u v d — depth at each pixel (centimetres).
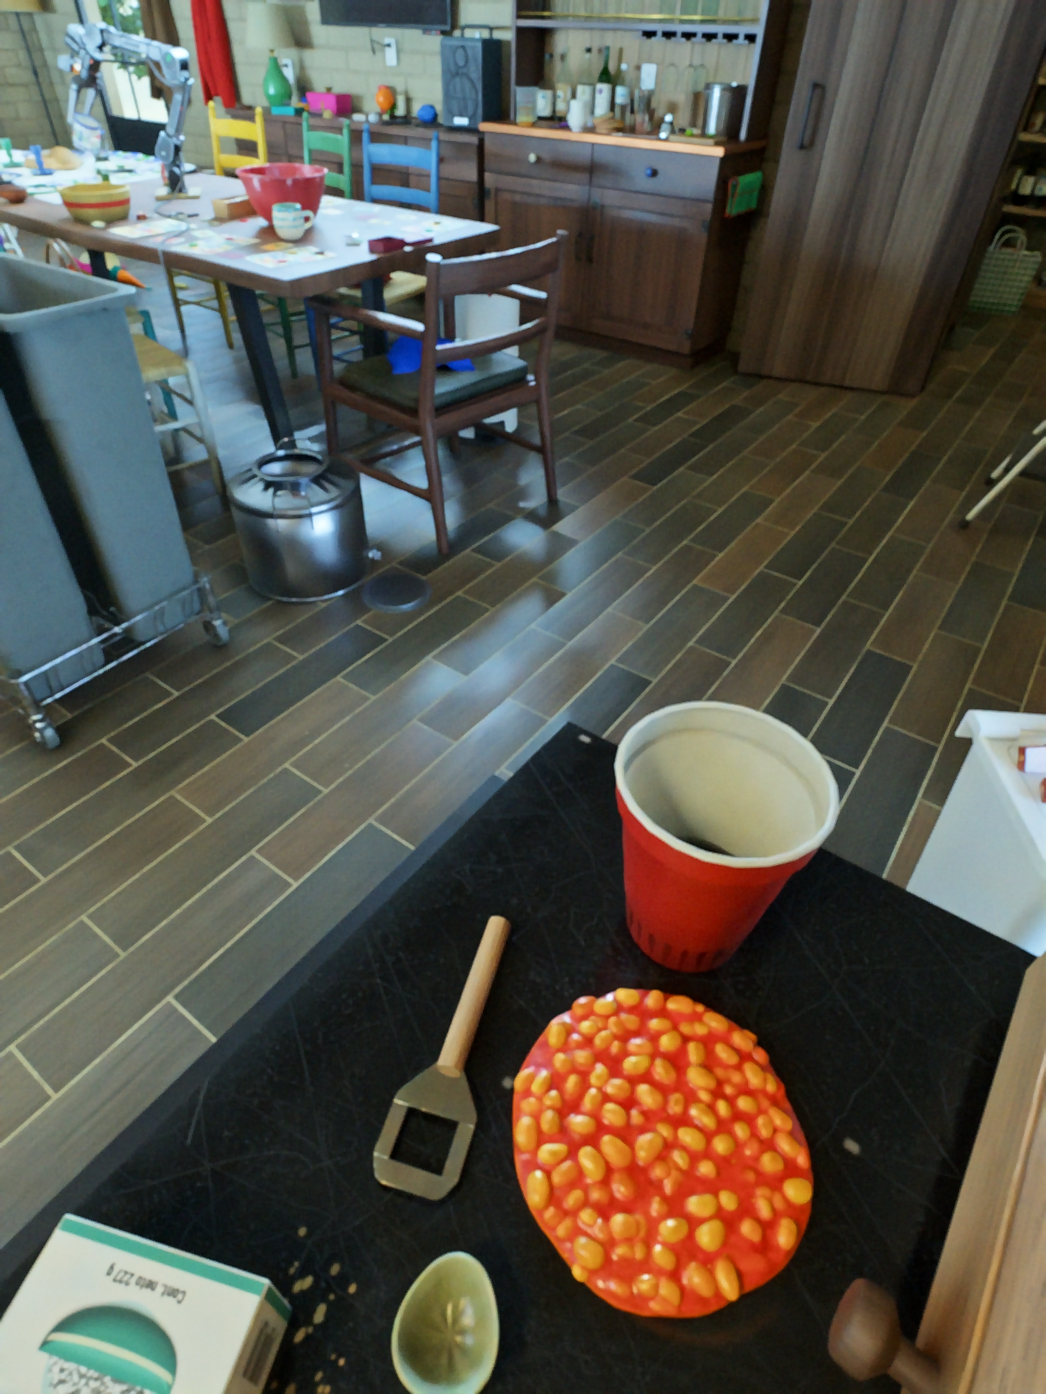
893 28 286.0
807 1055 36.4
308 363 377.0
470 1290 28.7
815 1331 28.7
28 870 151.6
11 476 146.4
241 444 304.0
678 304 361.4
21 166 333.9
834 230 330.4
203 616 216.7
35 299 170.7
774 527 263.1
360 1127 33.6
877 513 272.5
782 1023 37.6
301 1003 37.8
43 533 156.2
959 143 299.9
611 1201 31.0
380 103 428.1
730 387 365.0
